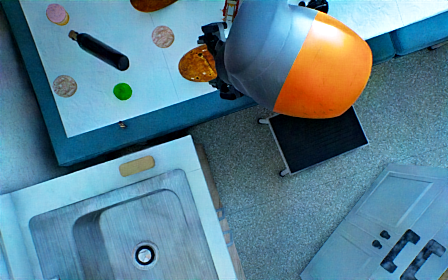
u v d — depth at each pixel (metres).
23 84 1.214
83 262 0.939
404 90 1.837
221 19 1.145
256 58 0.373
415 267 1.098
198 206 0.929
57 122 1.139
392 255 1.224
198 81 1.115
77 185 0.932
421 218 1.294
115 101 1.139
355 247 1.530
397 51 1.167
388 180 1.699
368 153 1.829
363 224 1.608
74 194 0.932
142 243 1.075
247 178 1.828
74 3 1.149
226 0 1.111
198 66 1.089
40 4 1.149
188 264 1.073
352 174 1.826
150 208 1.079
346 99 0.389
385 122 1.833
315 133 1.603
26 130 1.133
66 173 1.296
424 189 1.402
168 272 1.073
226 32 1.144
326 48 0.372
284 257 1.815
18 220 0.931
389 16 1.143
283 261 1.814
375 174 1.825
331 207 1.821
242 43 0.384
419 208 1.343
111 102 1.139
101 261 1.027
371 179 1.825
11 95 1.121
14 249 0.884
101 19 1.147
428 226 1.234
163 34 1.133
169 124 1.137
